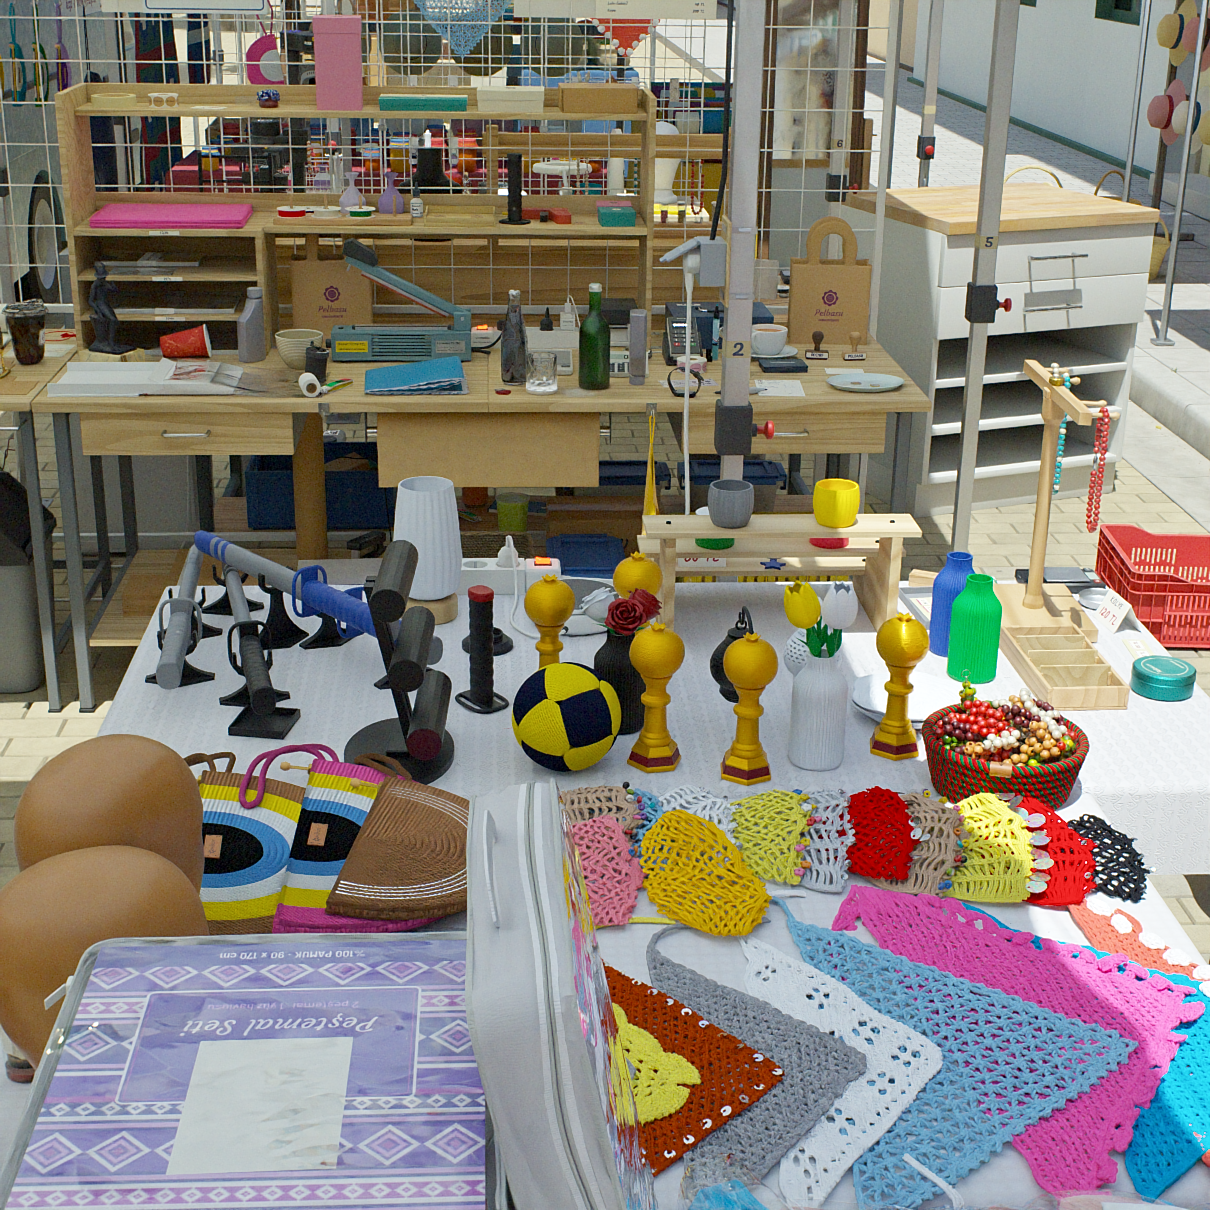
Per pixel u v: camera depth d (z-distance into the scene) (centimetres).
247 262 450.2
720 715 247.0
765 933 194.4
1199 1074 170.1
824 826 210.7
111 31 697.7
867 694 250.5
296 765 230.7
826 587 294.5
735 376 287.2
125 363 419.6
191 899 150.3
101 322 422.5
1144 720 247.5
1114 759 236.0
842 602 222.7
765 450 412.9
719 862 203.4
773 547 275.6
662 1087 166.5
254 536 492.3
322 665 261.2
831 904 200.2
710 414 409.2
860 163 679.3
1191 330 783.5
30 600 427.9
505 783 226.9
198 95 443.8
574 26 959.4
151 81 765.4
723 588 293.4
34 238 809.2
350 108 434.4
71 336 455.0
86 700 424.7
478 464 411.3
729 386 287.7
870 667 263.6
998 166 377.4
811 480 608.7
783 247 687.2
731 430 289.5
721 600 288.2
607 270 473.4
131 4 443.6
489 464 411.5
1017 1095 166.4
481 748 236.2
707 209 781.0
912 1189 154.1
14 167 772.0
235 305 443.0
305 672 258.8
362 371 426.4
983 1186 156.2
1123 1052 172.1
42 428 654.4
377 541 475.6
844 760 234.4
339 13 666.3
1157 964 188.6
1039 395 601.8
